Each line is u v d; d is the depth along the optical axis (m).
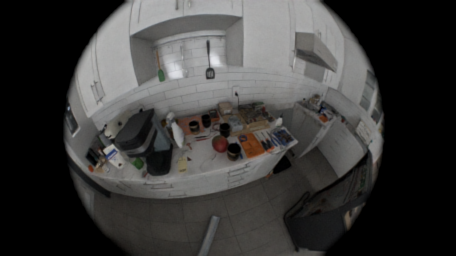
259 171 0.941
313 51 0.291
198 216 0.883
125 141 0.250
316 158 1.379
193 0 0.146
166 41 0.444
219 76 0.777
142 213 0.713
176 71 0.640
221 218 0.876
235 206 1.000
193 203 1.021
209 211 0.948
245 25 0.305
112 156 0.357
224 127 0.721
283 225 0.669
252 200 1.046
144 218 0.660
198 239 0.618
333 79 0.712
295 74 0.915
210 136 0.733
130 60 0.250
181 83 0.722
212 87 0.829
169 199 1.016
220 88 0.856
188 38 0.488
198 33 0.480
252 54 0.440
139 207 0.772
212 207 0.994
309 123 1.072
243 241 0.599
